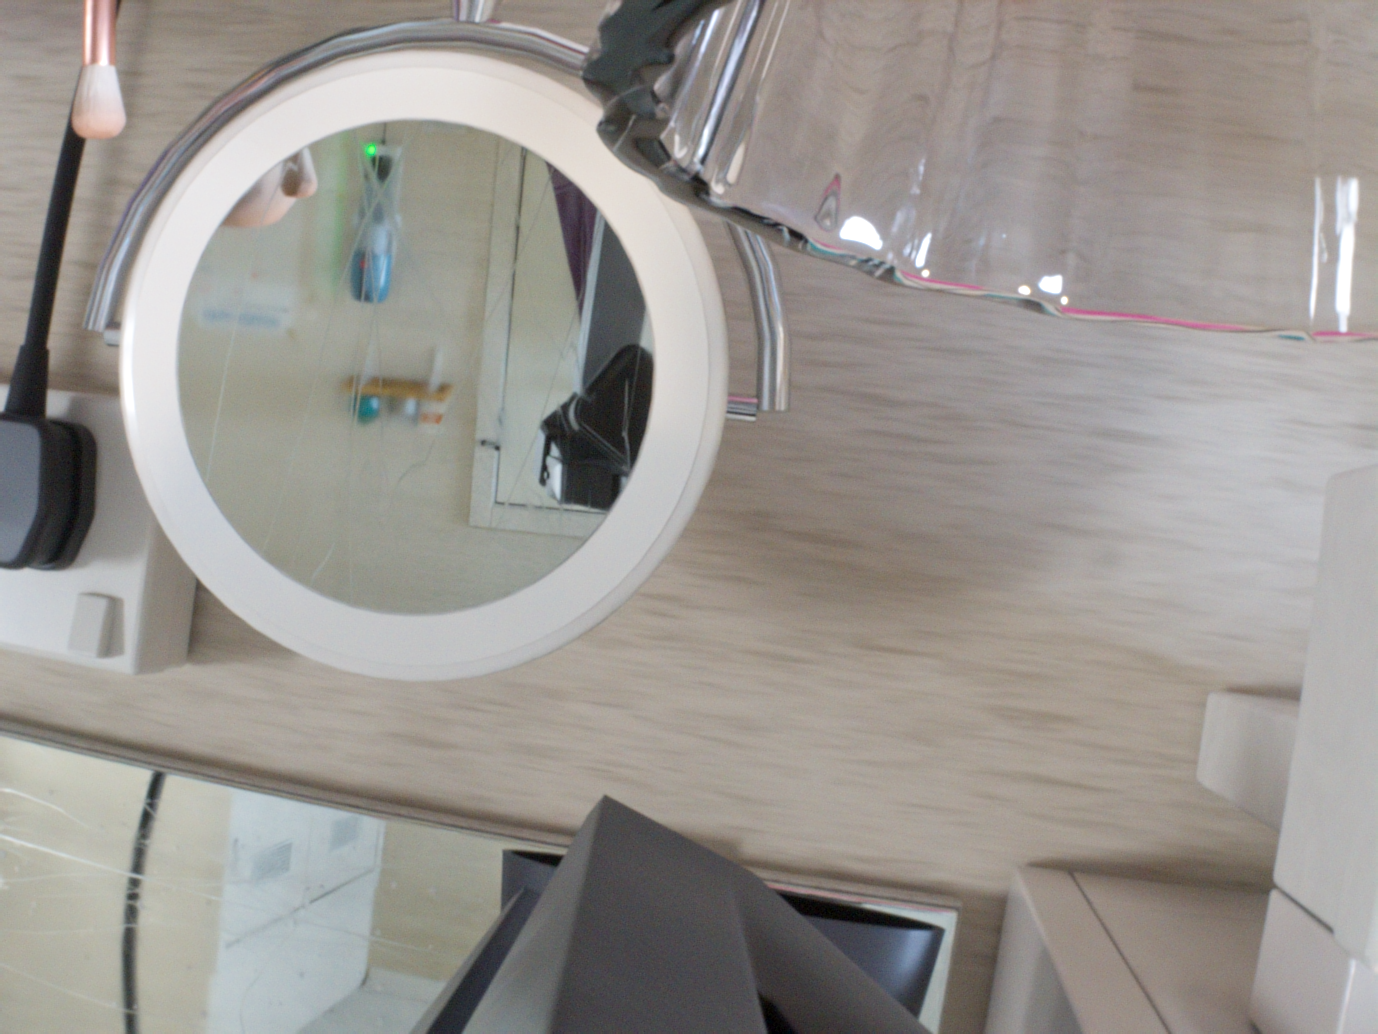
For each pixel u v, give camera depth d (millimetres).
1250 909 316
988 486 358
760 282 277
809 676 363
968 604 357
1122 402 353
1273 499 345
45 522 339
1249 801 287
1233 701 315
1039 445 356
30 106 414
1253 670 344
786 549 366
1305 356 345
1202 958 264
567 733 373
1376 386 341
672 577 371
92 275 406
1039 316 358
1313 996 190
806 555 365
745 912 63
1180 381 351
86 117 217
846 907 198
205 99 403
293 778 386
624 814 68
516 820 375
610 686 372
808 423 367
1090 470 354
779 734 364
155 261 278
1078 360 356
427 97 269
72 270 408
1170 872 344
